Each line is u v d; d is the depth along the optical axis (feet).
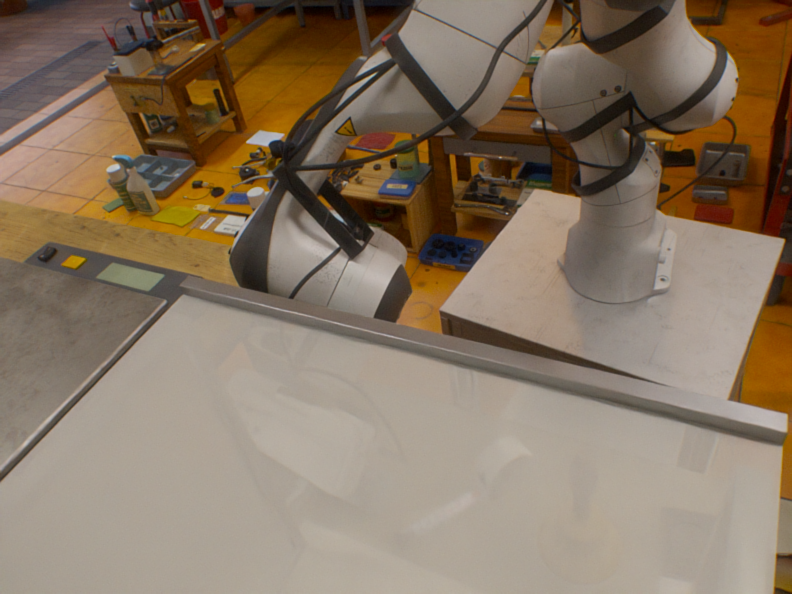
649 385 1.077
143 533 1.061
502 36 1.656
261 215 1.968
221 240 8.250
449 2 1.646
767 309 5.898
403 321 6.586
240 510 1.063
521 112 6.438
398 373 1.228
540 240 3.846
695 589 0.858
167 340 1.412
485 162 7.841
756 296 3.236
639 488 0.976
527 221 4.004
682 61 2.455
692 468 0.986
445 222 7.362
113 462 1.183
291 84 11.606
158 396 1.289
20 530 1.106
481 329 3.446
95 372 2.059
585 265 3.357
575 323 3.306
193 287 1.490
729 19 10.545
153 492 1.119
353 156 9.285
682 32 2.388
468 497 1.012
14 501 1.154
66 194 9.913
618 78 2.654
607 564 0.901
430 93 1.714
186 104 10.642
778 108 6.925
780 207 5.083
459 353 1.202
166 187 9.236
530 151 6.226
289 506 1.053
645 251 3.205
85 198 9.728
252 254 1.969
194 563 1.006
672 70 2.463
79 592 1.002
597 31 2.358
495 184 7.246
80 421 1.274
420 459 1.078
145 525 1.072
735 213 6.959
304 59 12.399
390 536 0.985
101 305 2.313
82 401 1.315
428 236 7.545
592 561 0.907
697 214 7.002
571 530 0.945
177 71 8.969
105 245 3.054
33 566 1.050
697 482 0.968
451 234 7.445
